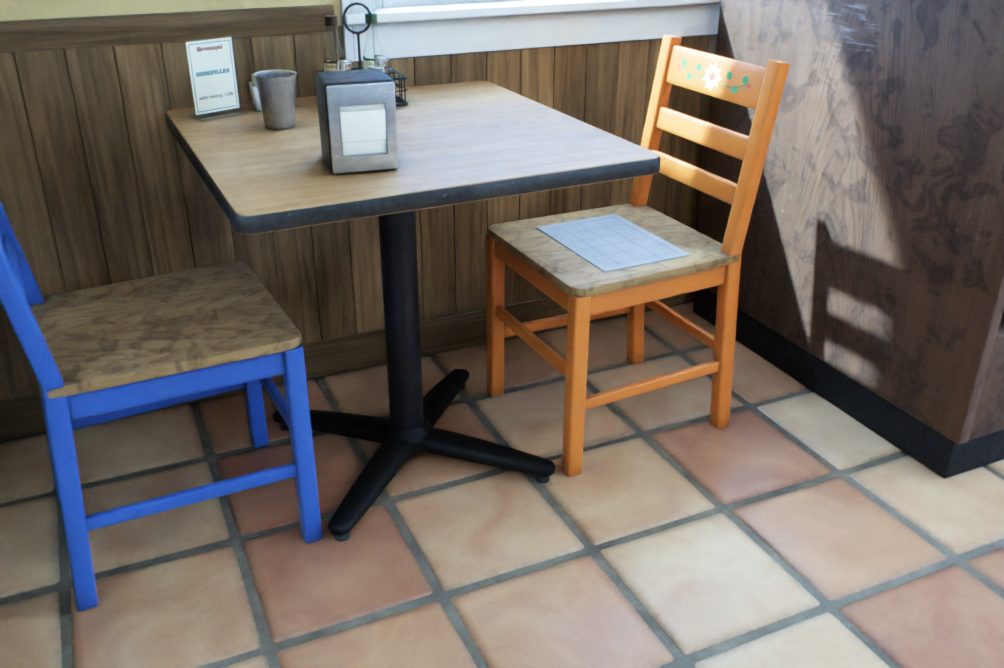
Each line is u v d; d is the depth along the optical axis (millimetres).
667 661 1578
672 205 2718
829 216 2220
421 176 1539
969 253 1878
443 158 1636
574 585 1741
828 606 1700
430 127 1836
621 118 2525
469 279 2532
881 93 2009
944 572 1778
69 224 2045
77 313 1745
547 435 2206
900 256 2043
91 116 1975
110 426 2237
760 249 2477
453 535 1872
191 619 1659
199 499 1707
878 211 2077
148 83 1995
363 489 1918
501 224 2196
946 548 1847
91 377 1524
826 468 2091
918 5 1882
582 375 1949
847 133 2120
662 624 1654
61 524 1907
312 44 2104
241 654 1591
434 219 2413
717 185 2055
